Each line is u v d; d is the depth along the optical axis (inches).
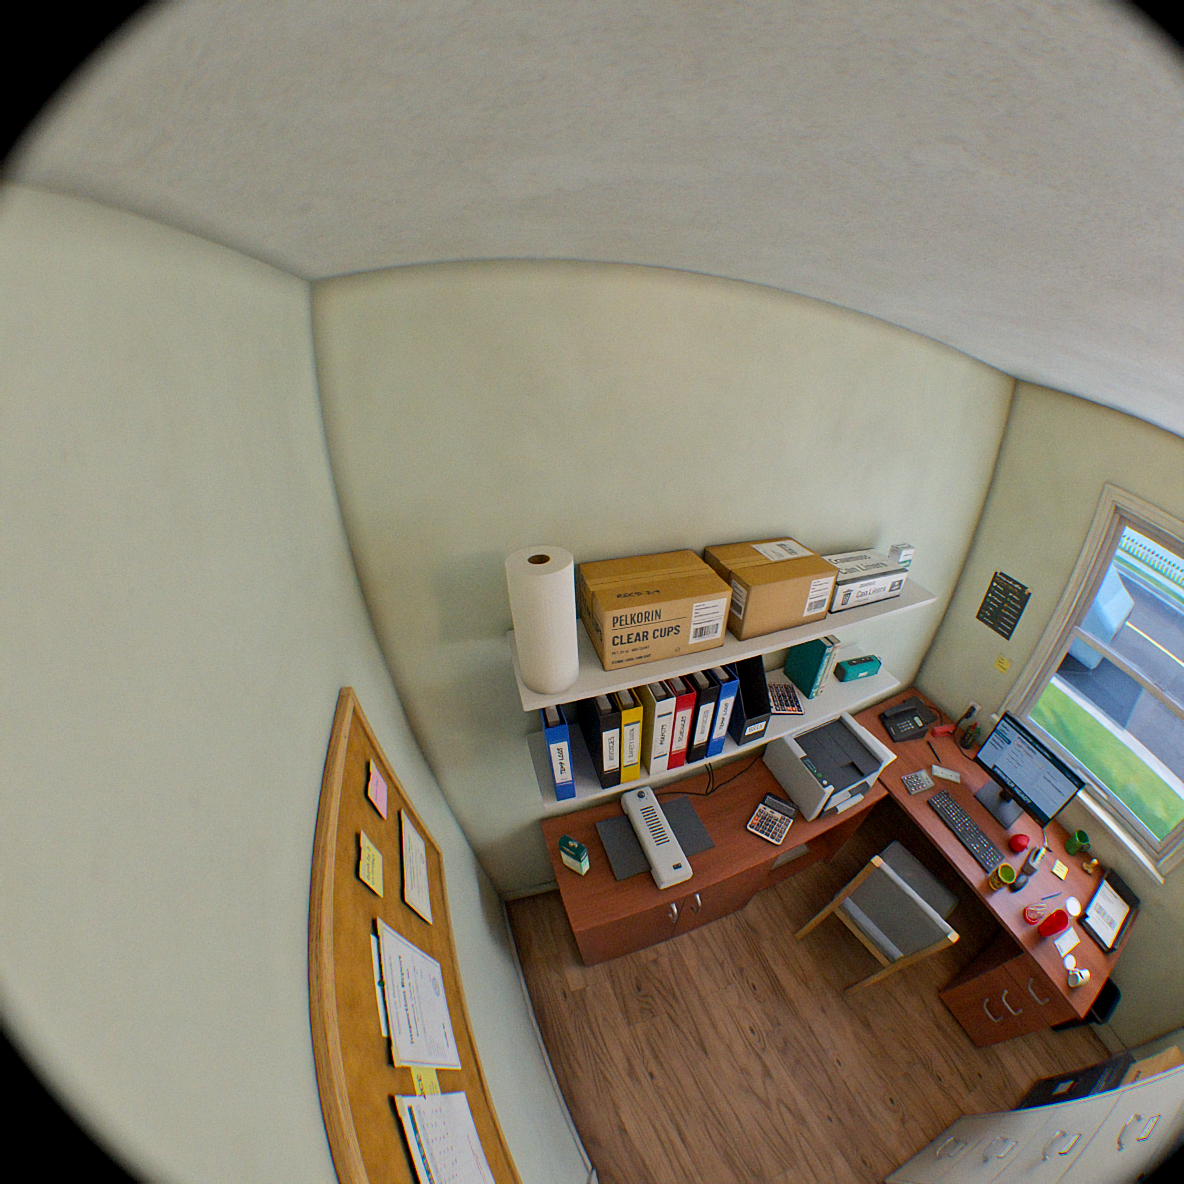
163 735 7.79
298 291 18.89
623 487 38.56
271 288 15.19
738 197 13.46
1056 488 50.09
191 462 10.60
